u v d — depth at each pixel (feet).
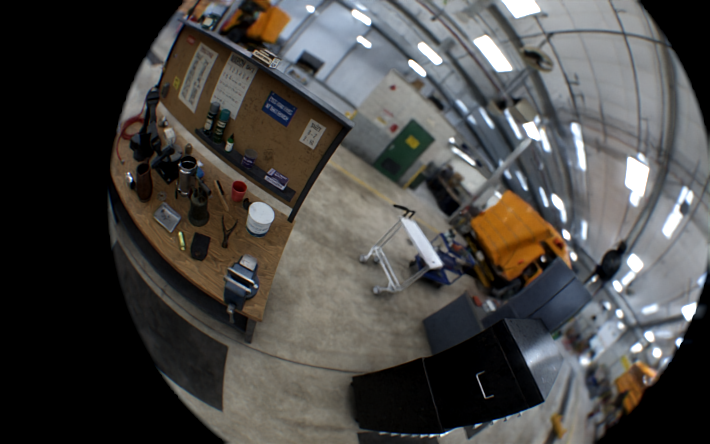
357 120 18.117
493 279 14.515
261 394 1.551
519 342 1.876
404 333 6.643
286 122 2.568
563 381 10.090
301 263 5.889
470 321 6.298
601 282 8.468
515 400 1.198
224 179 2.595
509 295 15.113
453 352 2.402
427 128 20.150
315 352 3.707
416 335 6.945
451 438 2.667
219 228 1.989
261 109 2.295
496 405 1.304
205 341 1.414
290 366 2.823
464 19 11.606
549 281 4.842
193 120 1.712
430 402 1.901
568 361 17.040
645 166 5.392
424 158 22.030
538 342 2.318
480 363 1.975
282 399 1.831
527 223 13.491
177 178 1.452
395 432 1.644
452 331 6.565
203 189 1.485
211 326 1.864
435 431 1.375
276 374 2.342
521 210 14.543
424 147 21.259
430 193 34.509
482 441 2.570
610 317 27.616
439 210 29.174
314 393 2.568
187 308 1.504
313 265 6.258
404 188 23.589
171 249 0.944
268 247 2.677
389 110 18.279
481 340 2.227
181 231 1.247
